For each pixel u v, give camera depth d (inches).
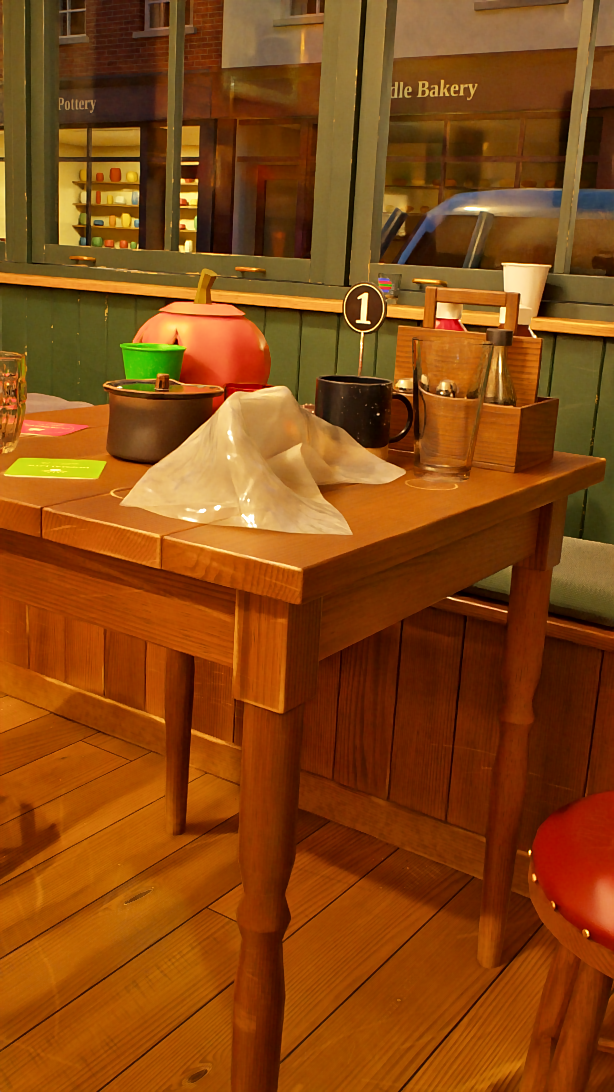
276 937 38.37
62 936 61.35
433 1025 55.88
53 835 71.76
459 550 46.36
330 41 88.48
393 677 70.79
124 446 46.37
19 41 107.03
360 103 87.97
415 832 71.59
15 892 65.24
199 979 58.39
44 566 41.36
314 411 49.14
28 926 62.07
